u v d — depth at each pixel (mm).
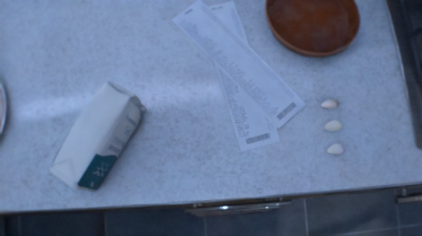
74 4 655
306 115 626
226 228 1491
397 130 626
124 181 603
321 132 622
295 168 611
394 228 1501
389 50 651
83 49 639
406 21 642
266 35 649
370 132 624
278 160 613
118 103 525
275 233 1491
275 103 628
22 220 1476
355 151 618
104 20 650
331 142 620
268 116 623
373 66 644
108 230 1479
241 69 636
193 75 634
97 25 648
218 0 659
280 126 619
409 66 640
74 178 515
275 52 644
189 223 1491
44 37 643
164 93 628
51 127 615
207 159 611
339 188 607
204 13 653
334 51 607
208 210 706
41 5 655
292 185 607
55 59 636
